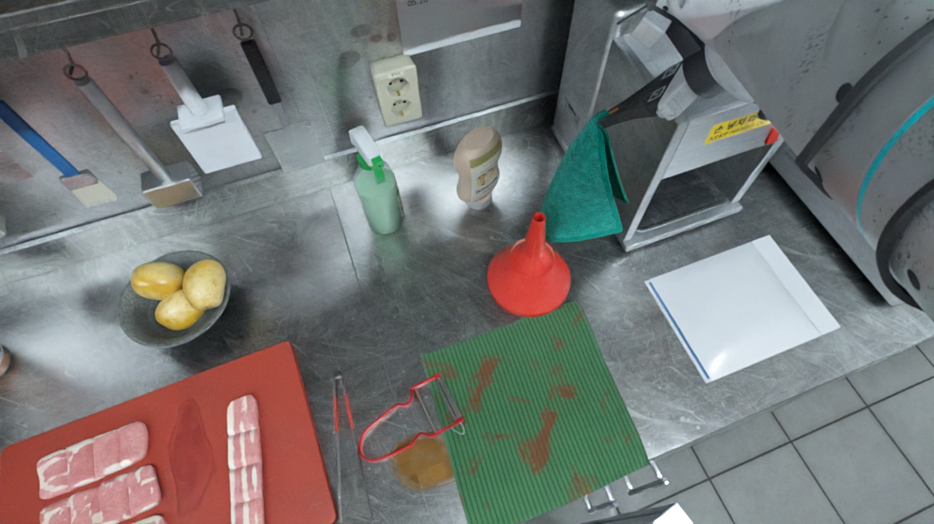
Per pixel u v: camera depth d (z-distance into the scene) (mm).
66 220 890
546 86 1051
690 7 306
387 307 916
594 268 952
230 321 905
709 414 823
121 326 834
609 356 871
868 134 191
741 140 783
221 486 762
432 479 779
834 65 212
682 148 737
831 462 1592
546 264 851
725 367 851
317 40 783
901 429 1638
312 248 976
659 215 970
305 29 761
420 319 905
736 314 886
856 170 198
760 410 826
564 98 984
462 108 1015
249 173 953
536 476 779
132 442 781
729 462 1593
